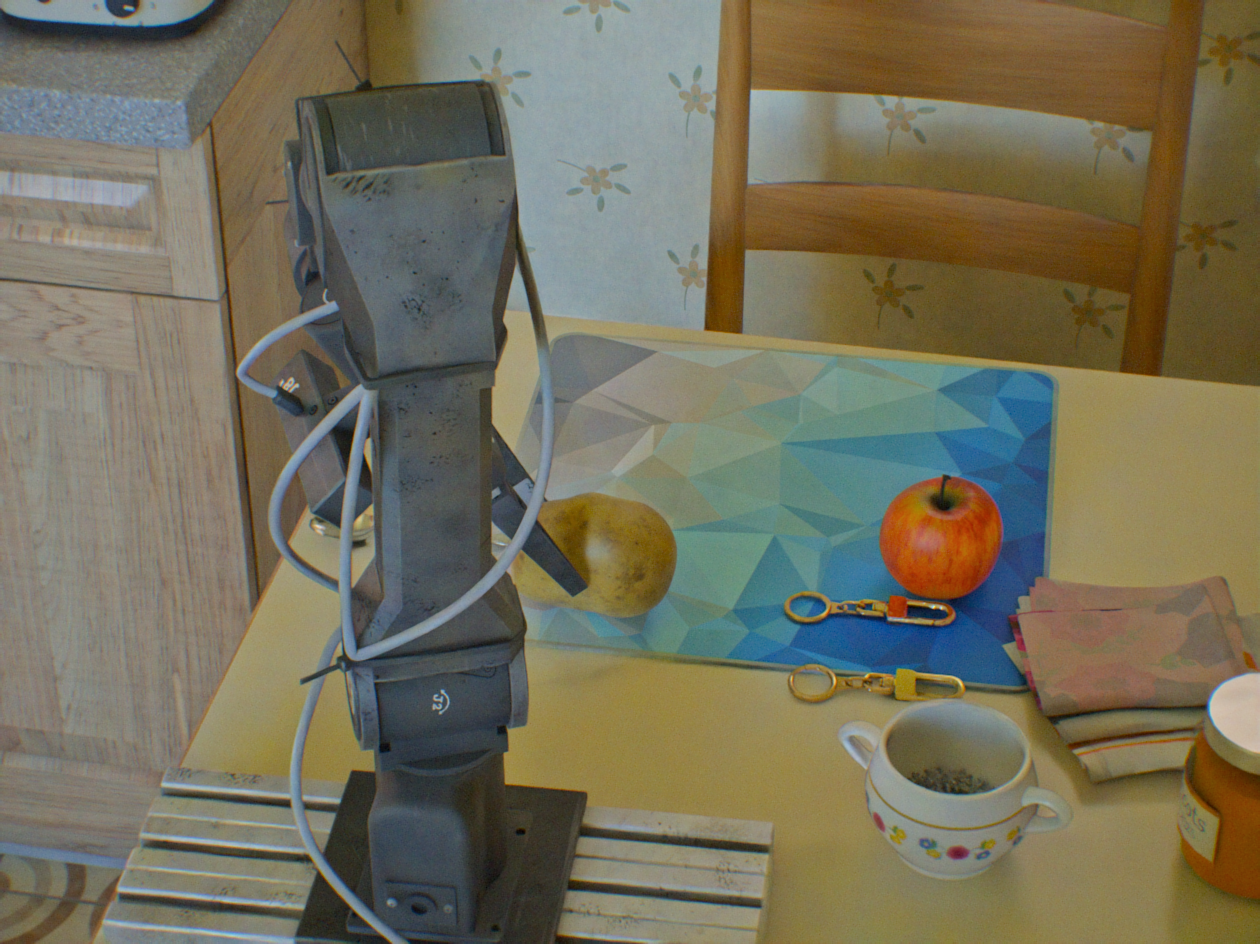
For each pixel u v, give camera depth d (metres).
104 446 2.180
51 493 2.216
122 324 2.105
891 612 1.626
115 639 2.294
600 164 2.426
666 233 2.454
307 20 2.215
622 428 1.798
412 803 1.311
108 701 2.336
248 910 1.388
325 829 1.428
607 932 1.367
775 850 1.474
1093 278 2.168
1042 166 2.344
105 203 2.045
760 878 1.398
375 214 1.129
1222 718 1.408
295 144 1.410
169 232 2.047
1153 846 1.476
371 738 1.303
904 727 1.470
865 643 1.614
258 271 2.158
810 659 1.602
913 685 1.575
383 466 1.198
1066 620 1.617
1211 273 2.372
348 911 1.371
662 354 1.871
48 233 2.074
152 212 2.050
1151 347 2.164
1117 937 1.420
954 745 1.492
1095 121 2.311
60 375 2.154
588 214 2.458
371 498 1.475
